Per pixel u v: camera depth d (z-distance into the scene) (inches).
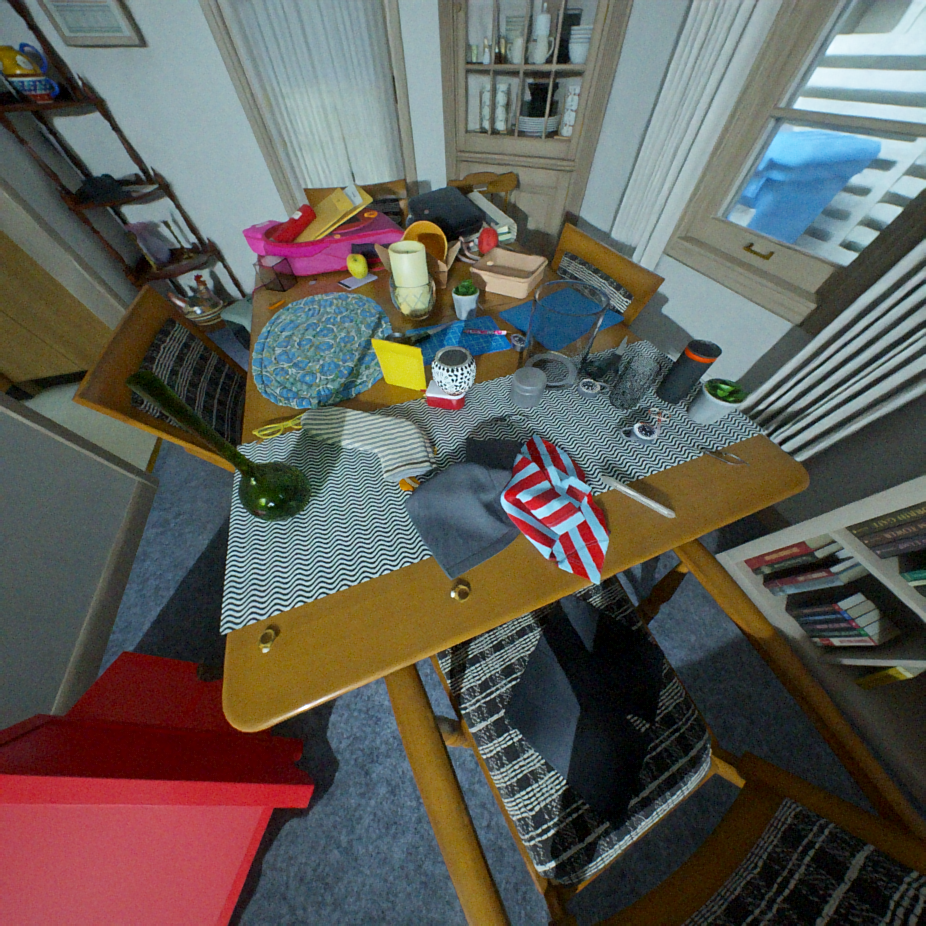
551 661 23.88
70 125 53.92
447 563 17.51
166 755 23.85
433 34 58.38
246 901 28.18
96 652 39.14
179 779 20.85
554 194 69.06
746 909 13.74
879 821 14.22
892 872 12.62
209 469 57.51
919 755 32.09
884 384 30.35
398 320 33.60
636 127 52.30
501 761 20.82
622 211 53.84
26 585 34.80
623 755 20.66
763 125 39.12
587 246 36.90
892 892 12.17
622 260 33.21
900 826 13.70
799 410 38.34
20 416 38.26
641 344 30.35
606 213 63.16
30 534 36.40
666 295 55.49
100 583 42.08
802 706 16.20
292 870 29.22
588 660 23.90
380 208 54.23
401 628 15.72
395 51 58.31
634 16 47.81
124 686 29.32
